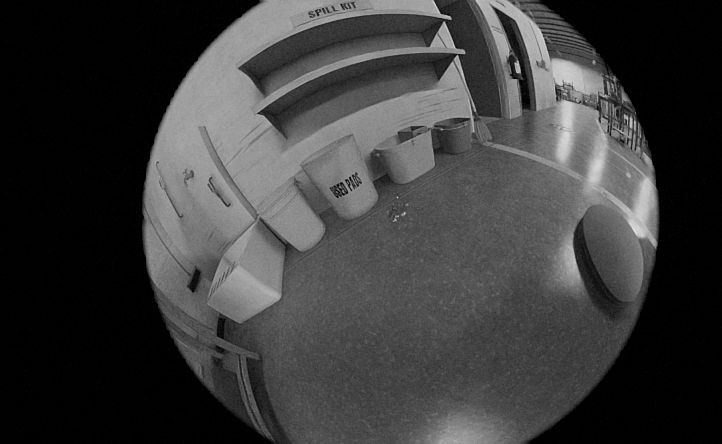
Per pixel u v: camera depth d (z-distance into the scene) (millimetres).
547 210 491
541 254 391
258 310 547
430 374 271
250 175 699
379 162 1139
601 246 224
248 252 531
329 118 808
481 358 261
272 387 220
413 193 891
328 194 772
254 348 375
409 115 1042
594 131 798
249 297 487
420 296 461
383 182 1119
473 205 671
